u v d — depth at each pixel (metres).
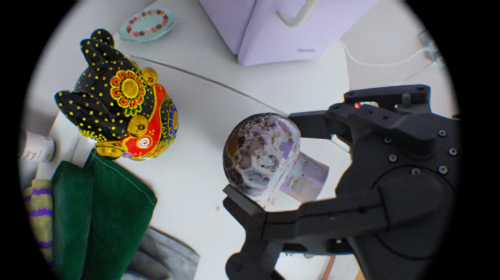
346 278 0.308
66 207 0.070
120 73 0.057
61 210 0.067
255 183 0.086
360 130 0.061
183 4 0.189
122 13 0.143
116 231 0.097
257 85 0.191
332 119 0.083
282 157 0.081
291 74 0.212
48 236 0.053
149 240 0.122
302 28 0.128
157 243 0.124
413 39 0.164
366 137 0.052
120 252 0.086
